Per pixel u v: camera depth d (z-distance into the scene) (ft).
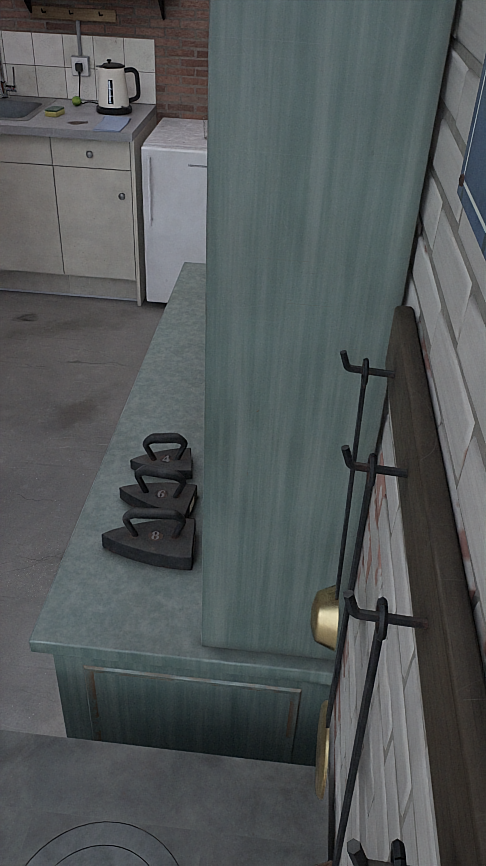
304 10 2.146
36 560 8.236
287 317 2.714
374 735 2.504
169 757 3.626
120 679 4.079
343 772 3.308
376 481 3.074
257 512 3.274
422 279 2.391
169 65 12.721
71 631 3.893
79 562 4.292
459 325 1.806
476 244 1.701
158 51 12.602
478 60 1.875
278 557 3.420
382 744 2.391
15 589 7.886
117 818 3.379
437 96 2.240
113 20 12.341
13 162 12.114
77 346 12.101
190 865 3.228
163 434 4.847
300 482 3.152
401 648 2.172
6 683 6.956
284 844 3.314
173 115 13.181
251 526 3.326
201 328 6.649
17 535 8.541
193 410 5.593
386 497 2.809
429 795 1.651
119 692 4.149
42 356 11.803
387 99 2.259
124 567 4.273
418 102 2.255
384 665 2.454
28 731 6.570
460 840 1.139
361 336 2.728
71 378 11.308
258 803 3.459
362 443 3.003
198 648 3.835
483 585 1.374
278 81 2.262
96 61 12.767
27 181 12.239
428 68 2.199
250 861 3.250
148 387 5.828
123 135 11.527
